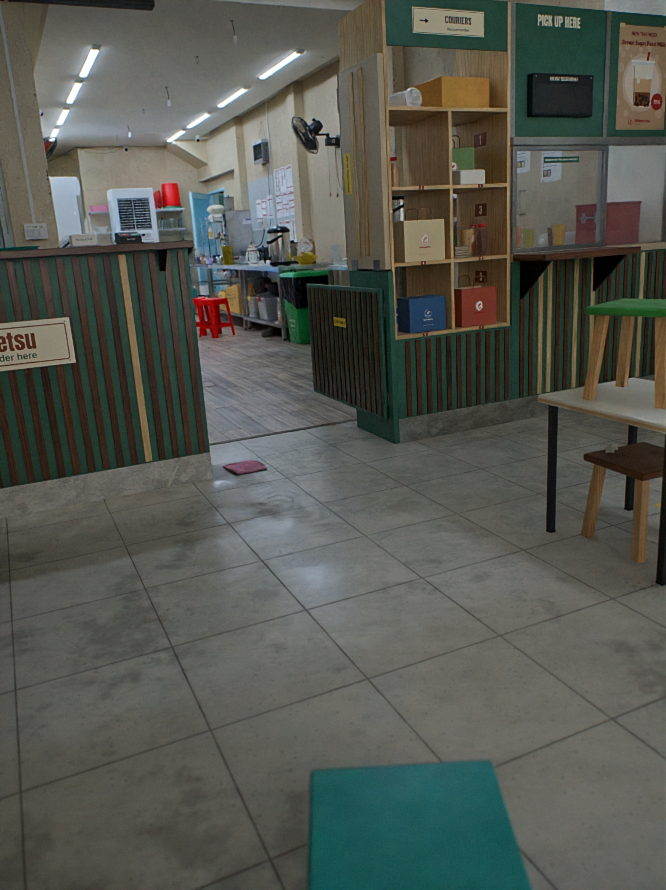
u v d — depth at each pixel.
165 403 3.249
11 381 2.958
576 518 2.695
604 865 1.233
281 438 4.047
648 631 1.926
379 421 3.917
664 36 3.980
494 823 0.955
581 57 3.789
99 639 2.056
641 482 2.278
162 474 3.313
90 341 3.052
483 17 3.501
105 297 3.045
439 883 0.872
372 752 1.538
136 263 3.060
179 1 5.254
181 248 3.131
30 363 2.965
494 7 3.514
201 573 2.433
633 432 2.652
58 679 1.874
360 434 4.028
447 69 5.984
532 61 3.674
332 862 0.910
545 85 3.683
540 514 2.753
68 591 2.362
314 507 2.970
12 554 2.686
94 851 1.328
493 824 0.953
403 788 1.025
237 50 6.673
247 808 1.406
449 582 2.263
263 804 1.414
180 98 8.647
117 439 3.188
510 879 0.871
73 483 3.156
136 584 2.382
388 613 2.100
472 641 1.930
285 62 7.129
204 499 3.145
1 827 1.397
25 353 2.949
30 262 2.893
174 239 12.924
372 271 3.711
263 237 10.649
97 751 1.594
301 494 3.132
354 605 2.158
